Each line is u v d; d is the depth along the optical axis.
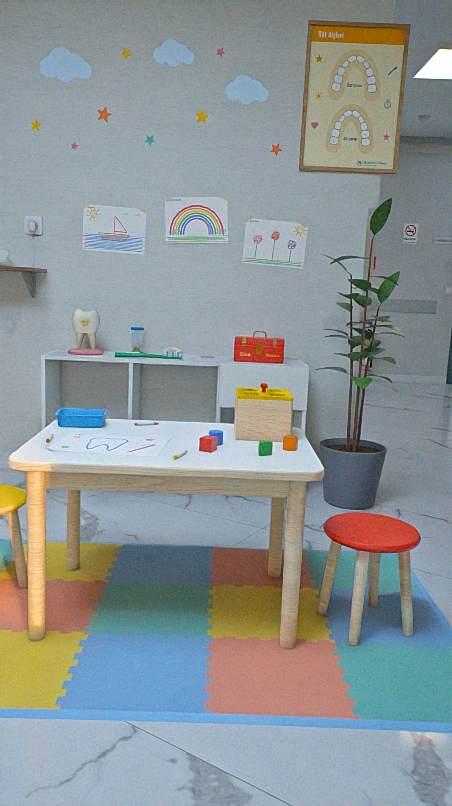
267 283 3.138
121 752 1.332
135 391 3.017
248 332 3.179
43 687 1.522
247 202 3.070
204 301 3.151
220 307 3.156
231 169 3.043
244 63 2.963
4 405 3.234
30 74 2.964
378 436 4.414
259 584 2.093
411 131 6.641
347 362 3.210
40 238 3.092
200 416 3.228
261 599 1.992
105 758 1.314
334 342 3.192
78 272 3.121
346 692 1.552
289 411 1.885
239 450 1.780
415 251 7.042
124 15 2.924
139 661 1.639
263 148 3.028
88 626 1.795
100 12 2.921
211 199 3.064
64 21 2.927
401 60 2.959
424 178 6.909
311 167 3.027
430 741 1.408
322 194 3.066
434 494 3.162
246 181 3.053
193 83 2.976
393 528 1.830
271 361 2.947
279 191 3.062
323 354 3.202
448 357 7.252
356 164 3.036
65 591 1.992
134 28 2.934
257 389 2.008
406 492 3.173
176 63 2.959
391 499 3.052
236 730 1.411
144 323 3.167
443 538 2.587
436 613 1.960
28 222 3.069
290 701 1.508
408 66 4.802
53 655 1.652
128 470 1.584
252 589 2.056
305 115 2.987
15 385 3.217
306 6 2.924
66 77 2.966
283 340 2.955
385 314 7.160
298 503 1.646
